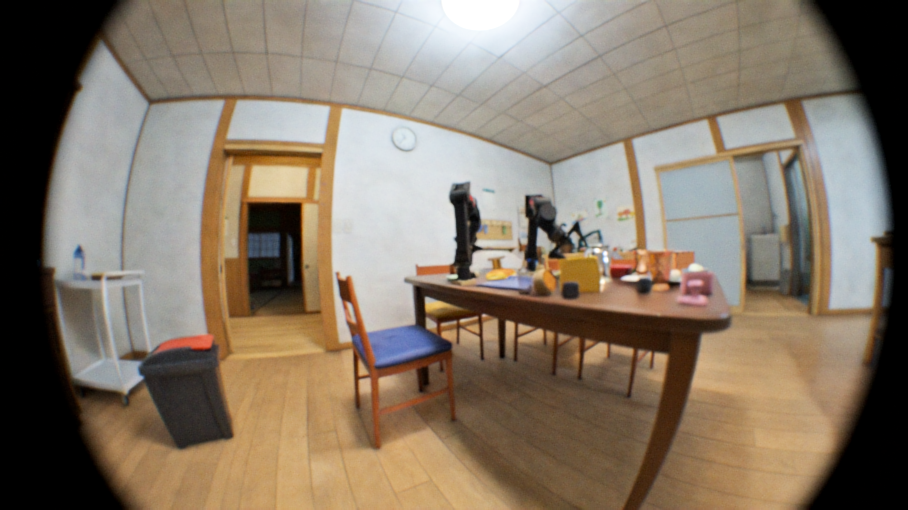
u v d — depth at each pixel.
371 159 2.248
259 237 6.139
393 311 2.329
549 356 1.783
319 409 1.031
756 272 2.188
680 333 0.338
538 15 1.121
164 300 0.990
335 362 1.693
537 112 2.443
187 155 1.129
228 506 0.252
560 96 2.092
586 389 1.211
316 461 0.647
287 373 1.368
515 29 1.276
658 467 0.306
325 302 1.933
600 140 3.007
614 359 1.524
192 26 0.475
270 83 1.406
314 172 3.432
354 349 1.099
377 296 2.242
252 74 1.209
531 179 3.702
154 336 0.867
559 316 0.631
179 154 1.071
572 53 1.455
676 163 2.230
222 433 0.555
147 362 0.343
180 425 0.390
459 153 2.895
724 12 0.503
